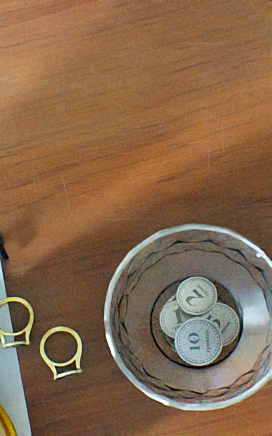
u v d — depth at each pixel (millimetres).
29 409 507
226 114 542
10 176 536
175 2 558
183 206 531
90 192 533
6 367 511
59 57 551
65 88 547
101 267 523
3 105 545
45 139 540
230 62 549
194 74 548
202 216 529
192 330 504
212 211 530
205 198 531
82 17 557
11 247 527
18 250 526
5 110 544
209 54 550
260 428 503
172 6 557
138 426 504
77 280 522
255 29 553
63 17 557
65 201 532
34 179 535
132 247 526
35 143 540
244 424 504
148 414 505
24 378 511
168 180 534
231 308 509
